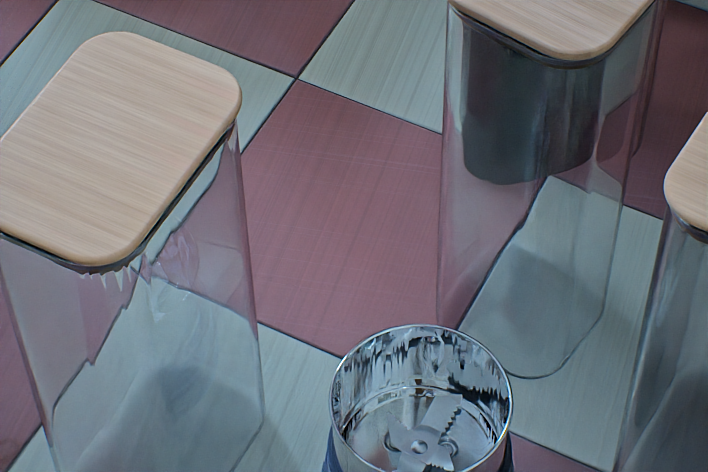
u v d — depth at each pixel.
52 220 0.817
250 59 1.292
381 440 1.045
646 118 1.251
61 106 0.861
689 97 1.263
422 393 1.066
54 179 0.832
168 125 0.852
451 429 1.049
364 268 1.172
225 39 1.304
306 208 1.204
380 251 1.181
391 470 1.032
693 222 0.815
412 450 1.027
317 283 1.165
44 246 0.810
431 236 1.188
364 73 1.281
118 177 0.833
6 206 0.823
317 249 1.183
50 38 1.307
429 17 1.316
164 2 1.329
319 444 1.089
